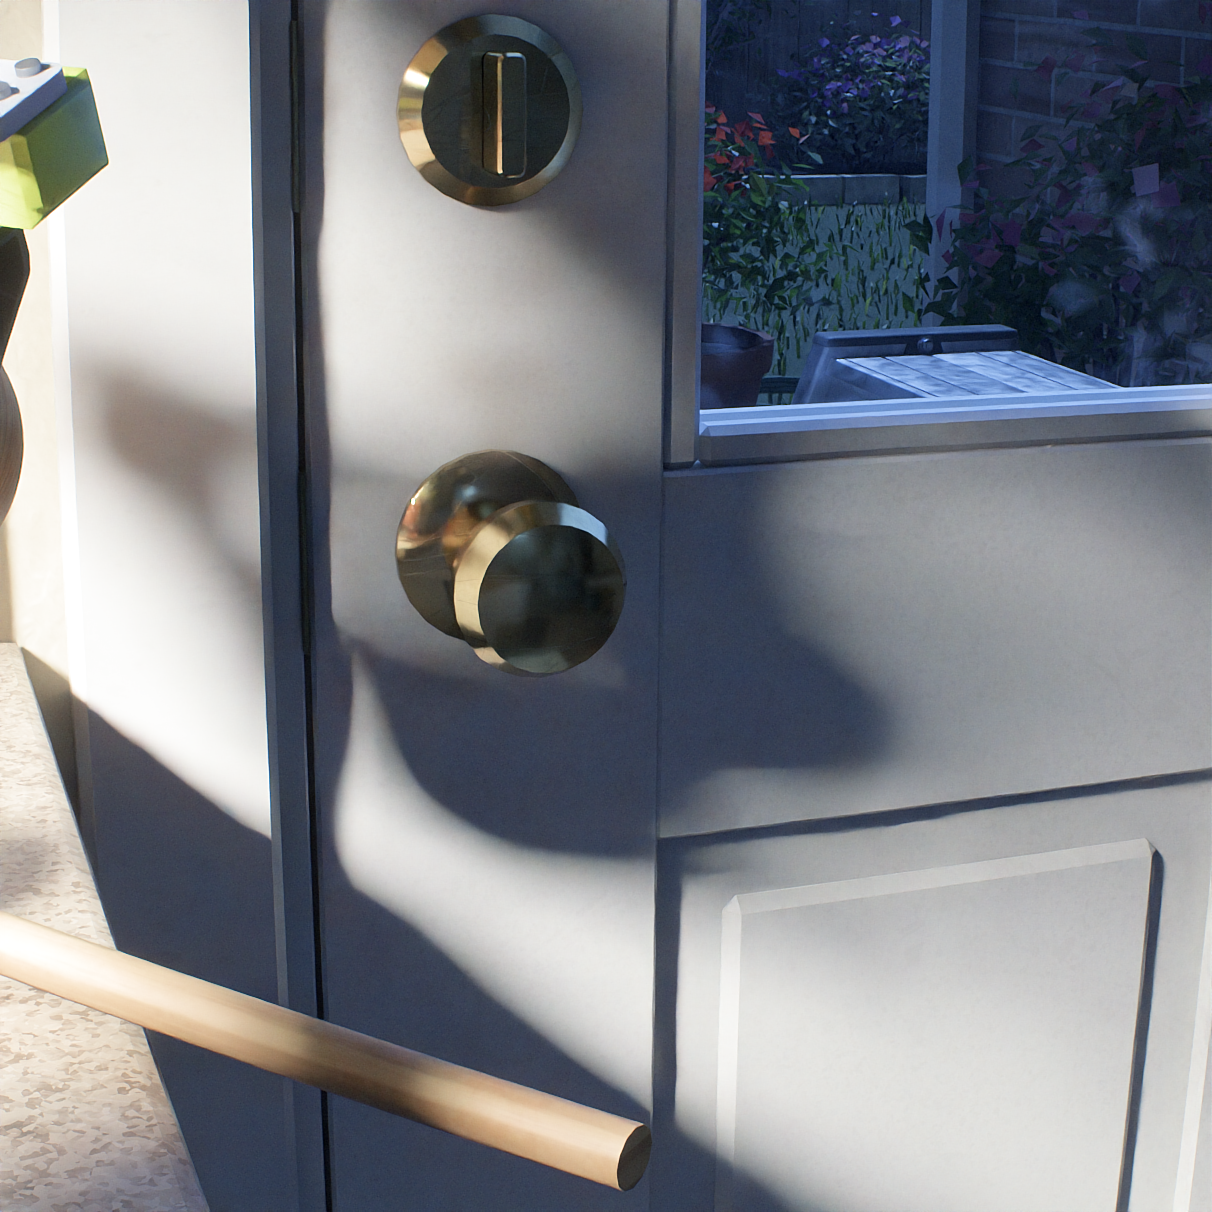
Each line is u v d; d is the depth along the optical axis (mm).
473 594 697
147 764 724
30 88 460
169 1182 404
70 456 690
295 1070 437
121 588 706
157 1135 420
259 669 728
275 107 697
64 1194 399
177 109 671
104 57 660
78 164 478
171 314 688
